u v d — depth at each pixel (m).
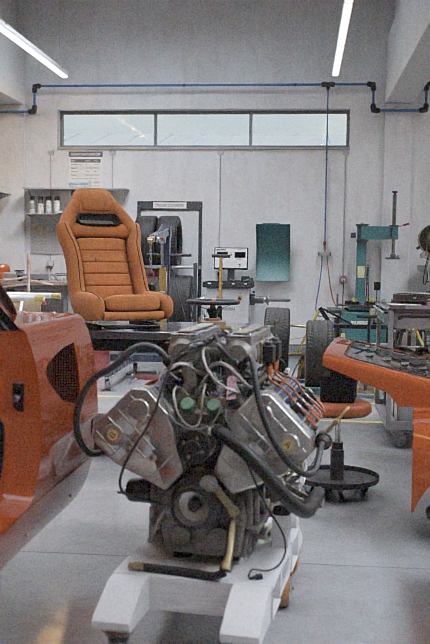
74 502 4.548
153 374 9.422
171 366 2.707
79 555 3.751
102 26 10.982
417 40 7.688
